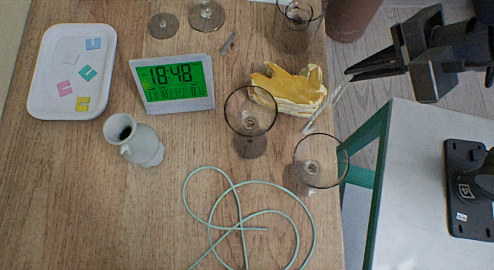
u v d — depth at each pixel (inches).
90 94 20.37
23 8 22.26
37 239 17.79
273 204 18.28
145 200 18.41
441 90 11.48
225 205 18.29
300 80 18.51
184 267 17.28
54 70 20.90
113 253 17.53
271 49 21.46
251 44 21.59
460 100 58.39
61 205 18.36
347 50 61.85
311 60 21.17
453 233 21.59
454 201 22.23
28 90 20.67
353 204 40.45
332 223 17.92
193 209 18.23
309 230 17.82
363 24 56.57
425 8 14.39
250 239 17.70
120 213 18.19
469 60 12.51
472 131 24.23
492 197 19.77
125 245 17.65
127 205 18.33
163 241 17.70
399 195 22.78
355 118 57.45
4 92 20.55
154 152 16.85
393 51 16.07
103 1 22.82
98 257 17.47
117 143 14.25
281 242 17.63
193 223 17.99
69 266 17.34
